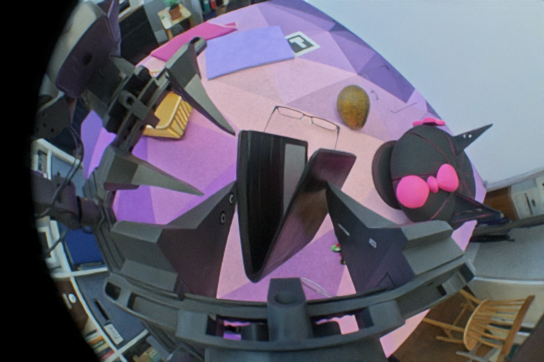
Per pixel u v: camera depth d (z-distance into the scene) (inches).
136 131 3.40
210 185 11.35
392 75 19.68
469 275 2.31
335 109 15.85
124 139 3.14
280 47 16.11
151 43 34.00
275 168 5.66
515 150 13.39
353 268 3.57
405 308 2.16
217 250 3.07
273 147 5.50
